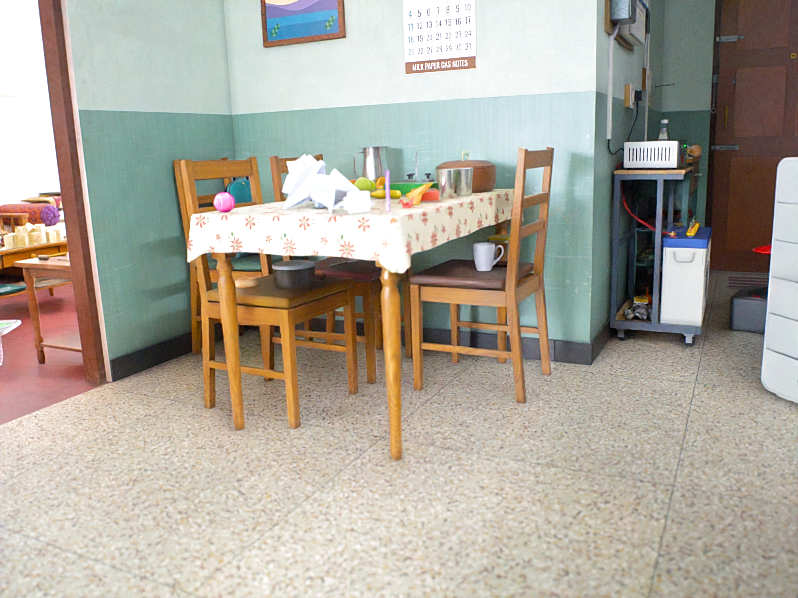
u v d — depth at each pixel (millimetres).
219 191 3510
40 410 2653
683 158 3195
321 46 3245
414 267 3270
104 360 2965
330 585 1524
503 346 3033
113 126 2888
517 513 1800
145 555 1658
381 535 1719
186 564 1618
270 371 2422
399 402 2096
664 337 3360
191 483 2024
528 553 1619
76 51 2698
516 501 1861
